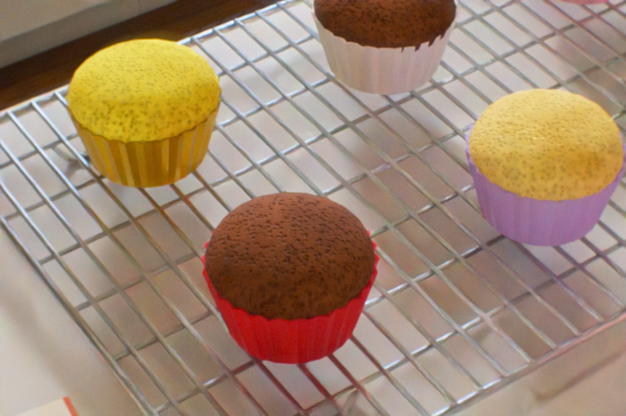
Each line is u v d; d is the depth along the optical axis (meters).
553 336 0.660
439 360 0.651
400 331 0.663
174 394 0.638
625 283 0.682
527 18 0.824
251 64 0.767
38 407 0.632
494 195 0.659
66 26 2.334
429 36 0.724
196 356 0.653
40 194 0.699
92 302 0.651
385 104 0.772
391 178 0.733
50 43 2.335
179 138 0.678
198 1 2.426
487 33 0.814
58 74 2.296
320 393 0.638
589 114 0.668
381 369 0.624
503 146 0.654
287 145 0.750
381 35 0.719
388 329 0.663
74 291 0.680
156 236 0.705
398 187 0.728
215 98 0.691
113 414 0.630
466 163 0.740
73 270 0.690
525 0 0.836
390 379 0.620
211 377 0.644
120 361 0.651
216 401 0.612
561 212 0.653
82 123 0.682
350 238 0.614
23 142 0.753
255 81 0.786
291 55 0.801
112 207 0.719
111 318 0.669
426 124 0.761
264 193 0.726
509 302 0.649
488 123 0.667
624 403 0.632
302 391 0.639
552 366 0.648
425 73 0.745
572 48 0.805
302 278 0.599
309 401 0.635
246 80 0.786
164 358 0.652
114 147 0.679
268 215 0.621
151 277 0.666
